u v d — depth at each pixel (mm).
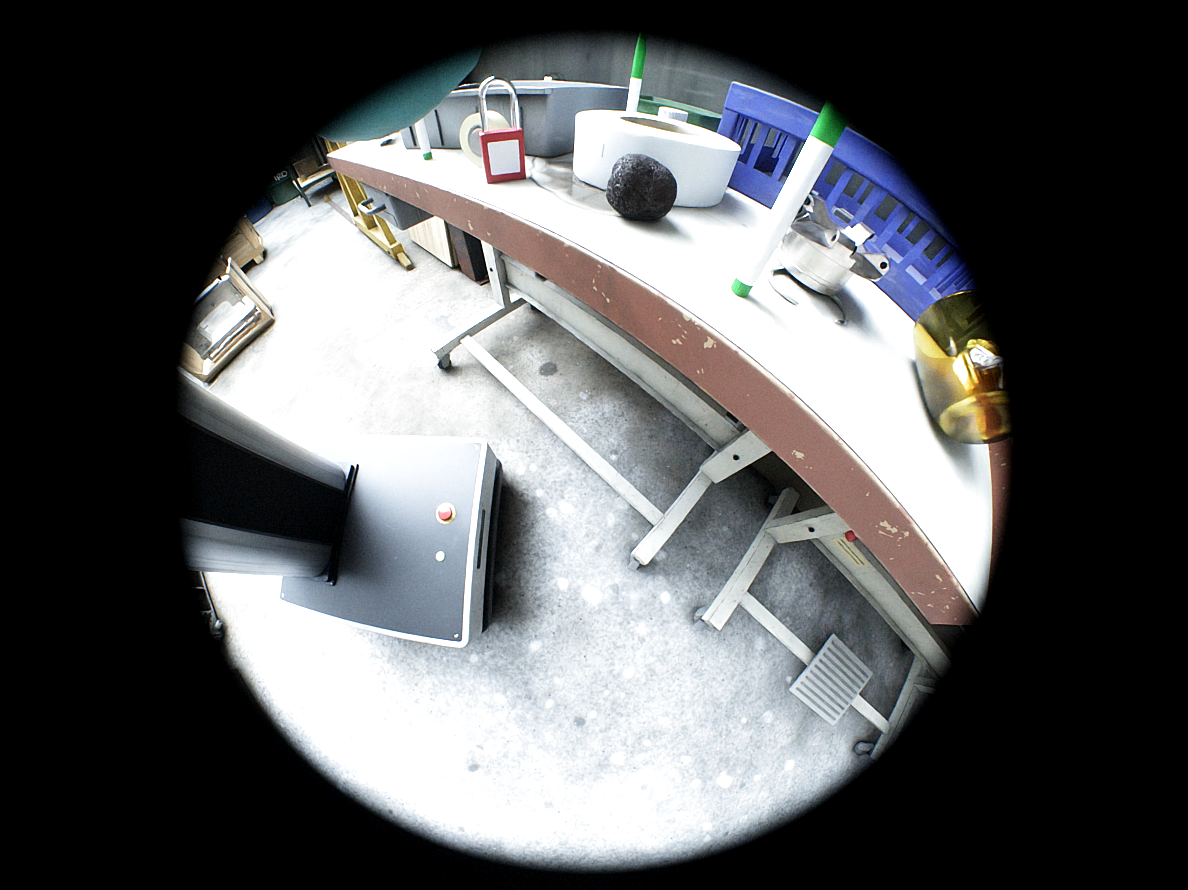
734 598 669
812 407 117
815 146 65
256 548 311
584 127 154
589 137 158
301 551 415
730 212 202
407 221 355
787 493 800
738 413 153
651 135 140
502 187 188
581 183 197
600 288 164
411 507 582
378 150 283
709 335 133
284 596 455
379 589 504
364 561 522
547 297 821
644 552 705
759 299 146
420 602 506
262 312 1006
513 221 168
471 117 165
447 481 613
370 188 318
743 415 151
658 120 184
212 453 239
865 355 141
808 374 126
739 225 191
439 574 534
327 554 489
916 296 166
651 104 266
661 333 156
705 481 794
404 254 1251
